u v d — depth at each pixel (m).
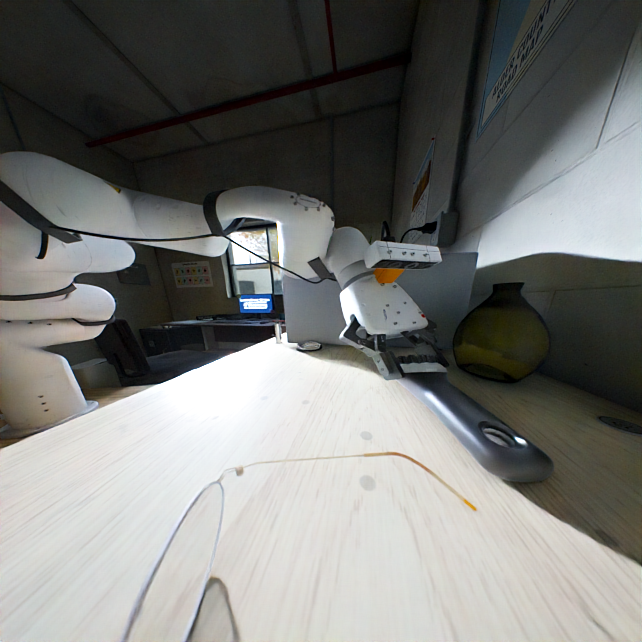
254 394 0.205
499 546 0.076
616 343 0.184
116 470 0.113
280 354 0.362
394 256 0.180
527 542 0.077
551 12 0.261
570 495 0.095
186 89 1.405
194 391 0.214
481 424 0.122
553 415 0.161
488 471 0.105
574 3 0.233
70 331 0.394
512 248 0.317
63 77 1.321
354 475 0.108
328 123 1.643
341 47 1.184
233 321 1.774
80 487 0.103
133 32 1.107
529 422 0.152
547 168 0.261
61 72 1.293
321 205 0.211
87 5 1.005
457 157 0.483
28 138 1.470
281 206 0.198
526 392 0.202
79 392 0.419
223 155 1.896
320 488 0.101
